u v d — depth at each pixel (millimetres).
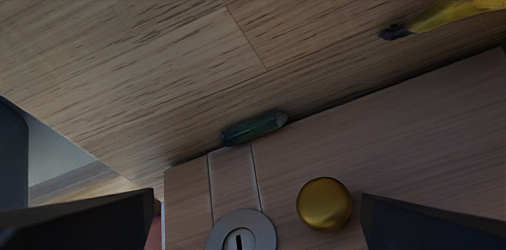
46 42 177
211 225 221
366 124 213
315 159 215
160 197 285
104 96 206
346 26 189
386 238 131
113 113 216
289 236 201
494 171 178
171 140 239
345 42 197
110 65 191
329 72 211
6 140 339
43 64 186
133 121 222
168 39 183
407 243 119
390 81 221
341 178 204
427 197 184
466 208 175
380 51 204
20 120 363
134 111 216
